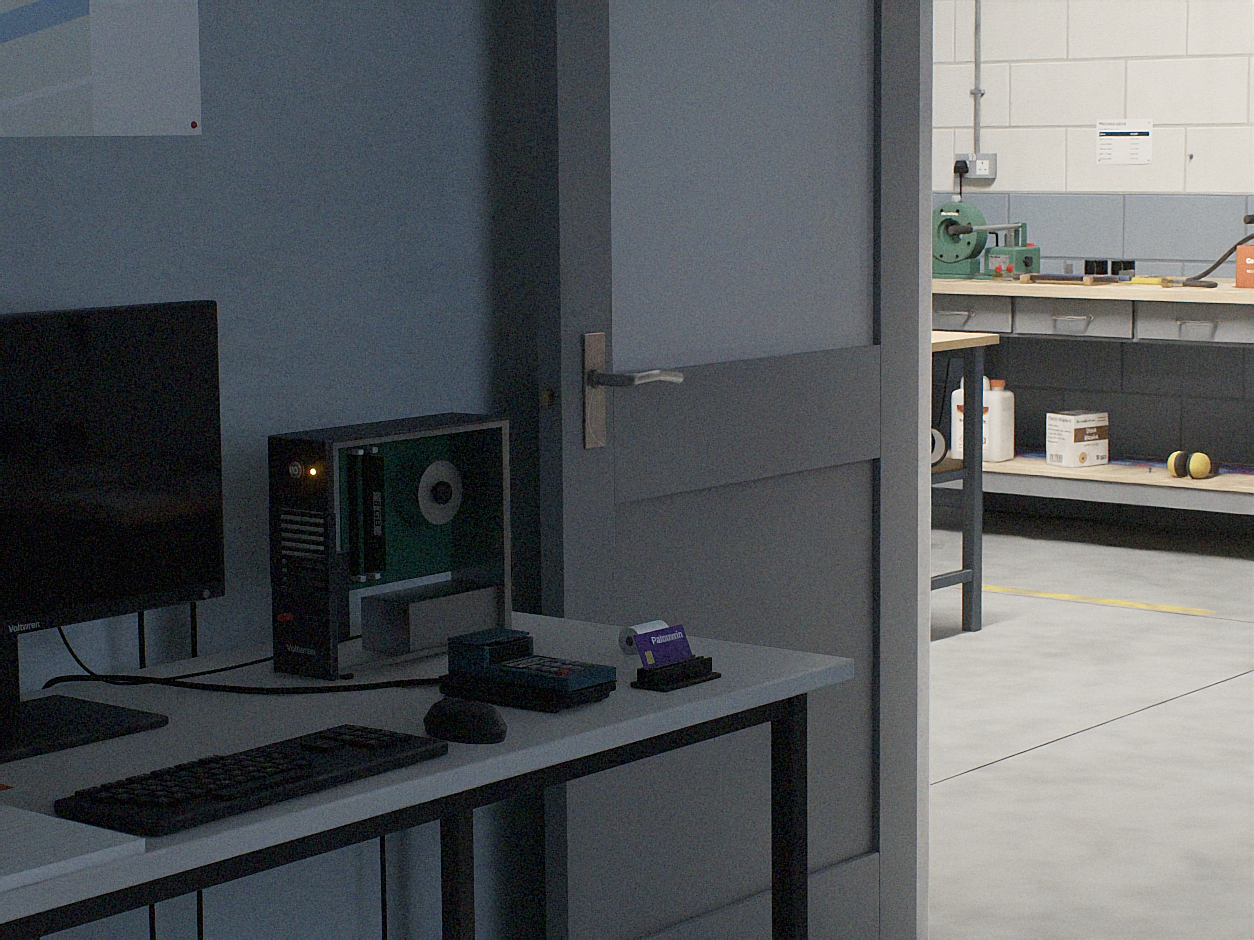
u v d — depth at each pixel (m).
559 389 3.446
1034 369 9.322
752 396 3.767
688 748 3.732
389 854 3.482
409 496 3.090
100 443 2.735
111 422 2.744
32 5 2.940
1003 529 9.056
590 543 3.511
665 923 3.719
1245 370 8.818
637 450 3.574
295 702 2.843
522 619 3.320
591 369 3.480
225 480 3.213
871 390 3.999
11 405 2.644
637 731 2.751
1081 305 8.504
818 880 3.981
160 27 3.083
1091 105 9.077
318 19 3.278
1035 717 6.143
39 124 2.959
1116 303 8.424
